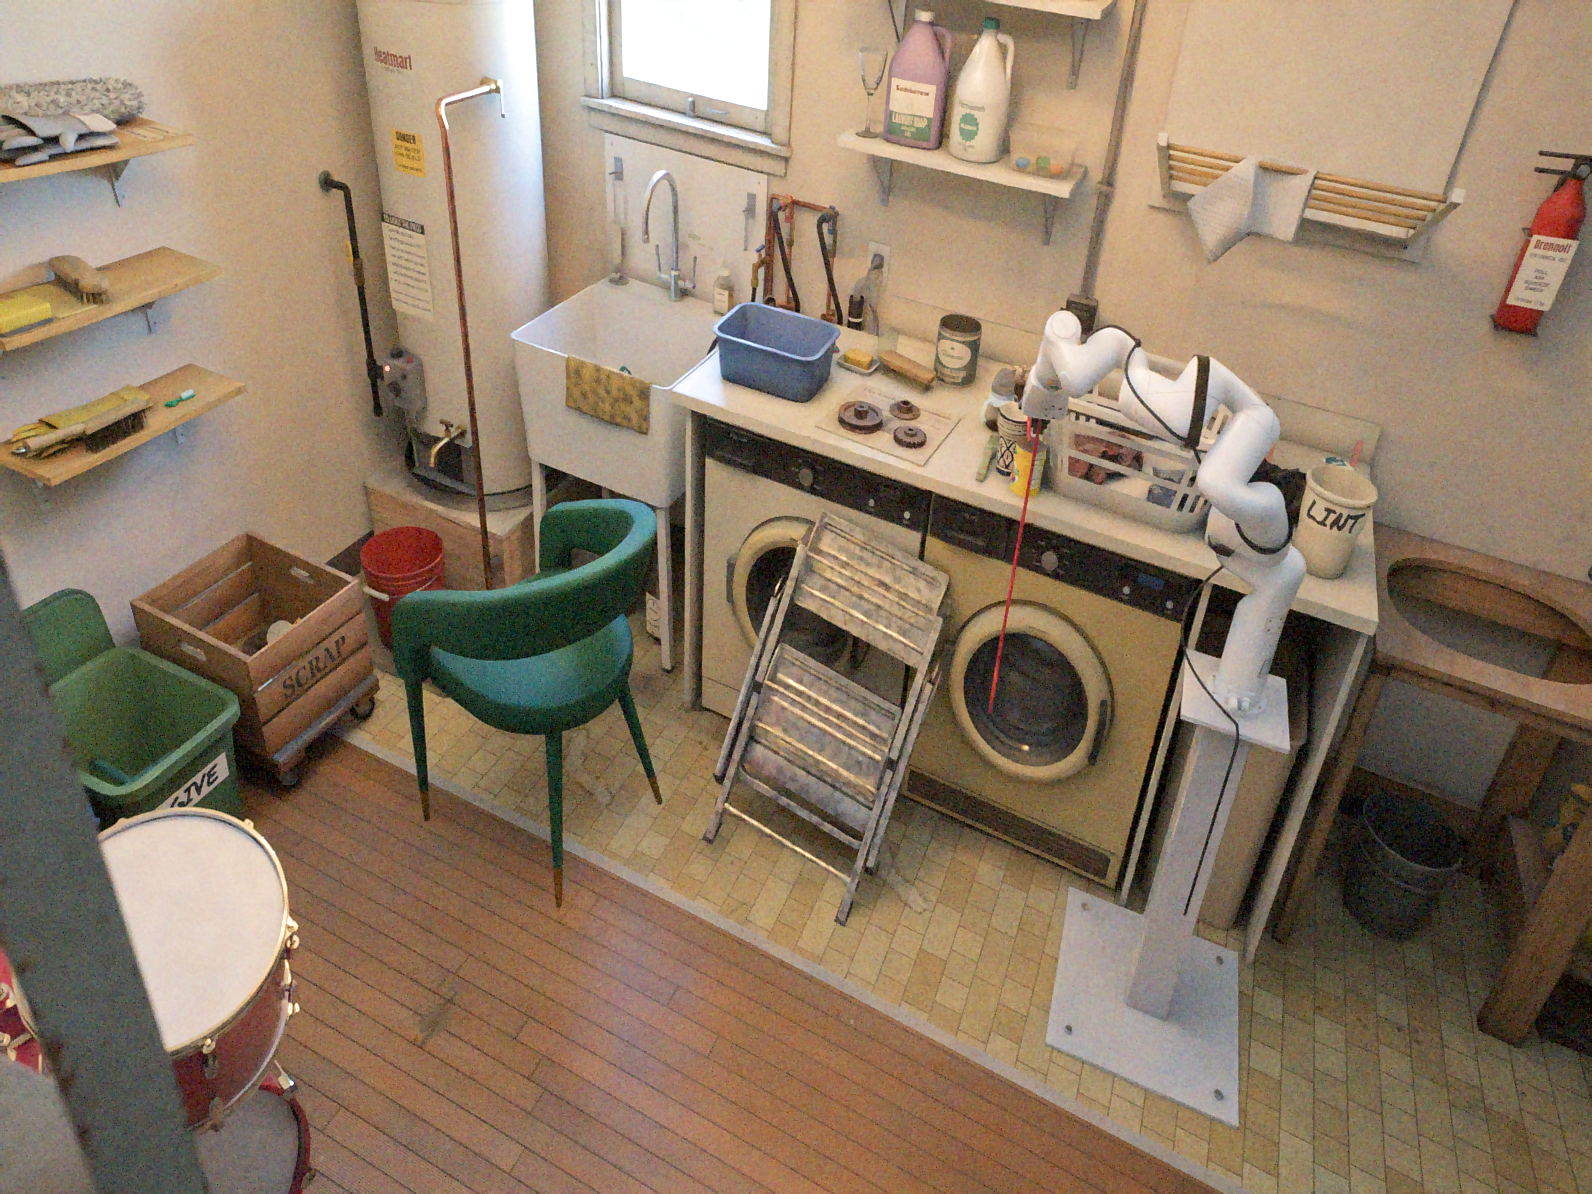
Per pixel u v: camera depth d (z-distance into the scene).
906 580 2.775
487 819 2.945
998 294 3.092
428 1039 2.440
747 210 3.285
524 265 3.337
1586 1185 2.457
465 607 2.377
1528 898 2.764
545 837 2.910
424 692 3.313
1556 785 2.976
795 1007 2.578
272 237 3.117
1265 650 2.150
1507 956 2.908
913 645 2.760
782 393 2.831
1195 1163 2.378
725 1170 2.271
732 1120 2.354
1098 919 2.850
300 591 3.110
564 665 2.653
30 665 0.326
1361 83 2.517
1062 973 2.708
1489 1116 2.545
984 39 2.706
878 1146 2.339
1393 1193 2.376
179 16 2.730
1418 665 2.408
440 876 2.787
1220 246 2.367
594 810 3.000
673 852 2.907
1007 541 2.650
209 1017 1.462
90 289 2.476
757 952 2.686
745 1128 2.343
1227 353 2.890
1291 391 2.859
